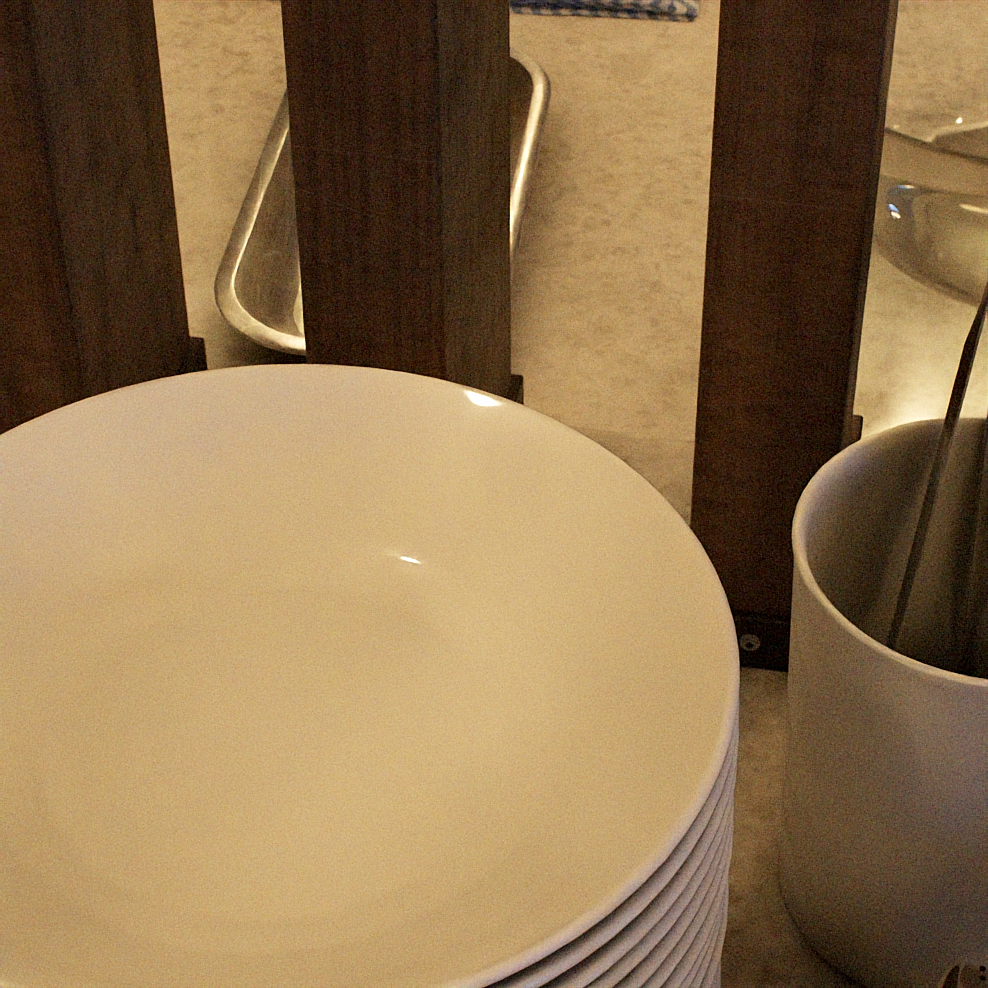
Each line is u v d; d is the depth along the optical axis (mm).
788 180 555
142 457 474
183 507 472
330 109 567
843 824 540
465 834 420
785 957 577
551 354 838
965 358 531
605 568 450
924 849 529
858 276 569
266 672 450
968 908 538
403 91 560
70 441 470
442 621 459
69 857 415
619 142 940
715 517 623
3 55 575
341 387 480
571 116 954
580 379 827
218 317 855
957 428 555
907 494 563
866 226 569
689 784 399
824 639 515
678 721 416
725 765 409
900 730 509
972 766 508
